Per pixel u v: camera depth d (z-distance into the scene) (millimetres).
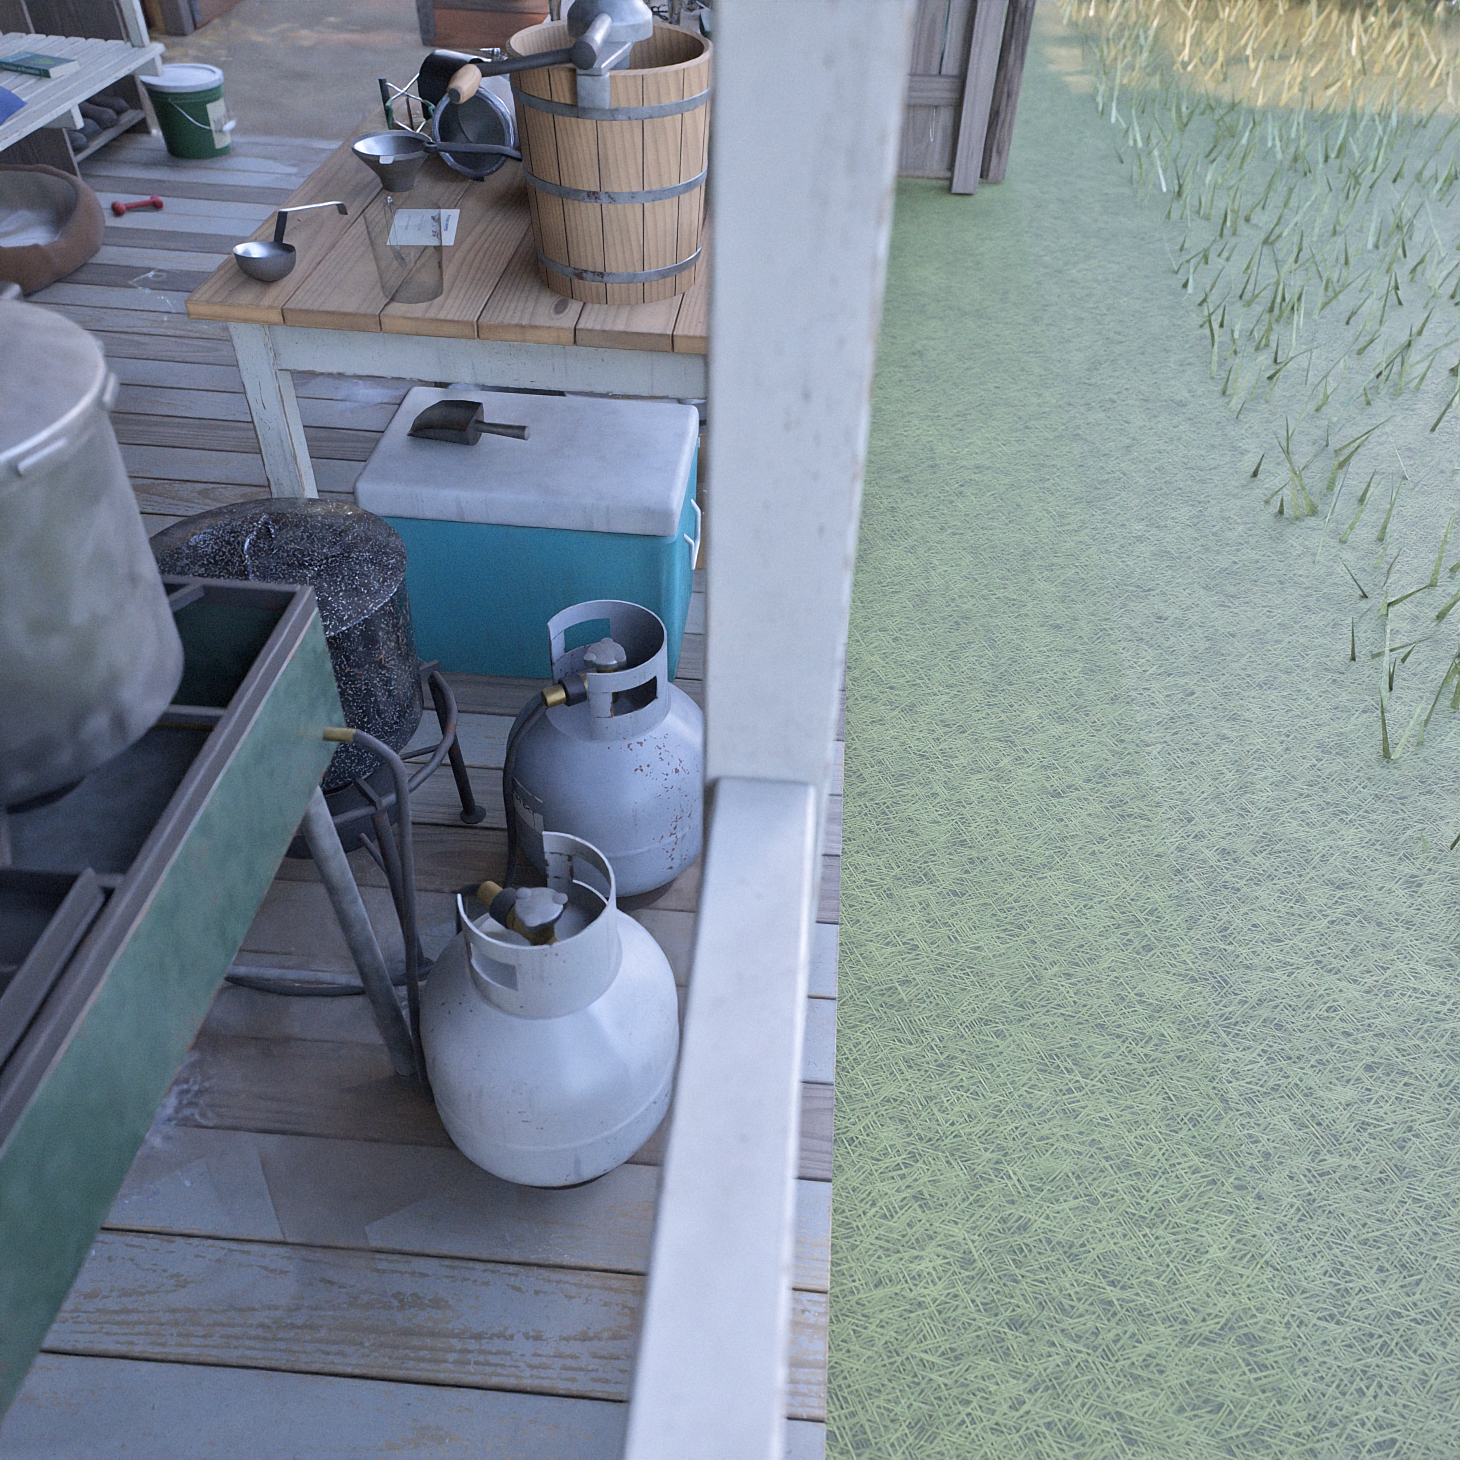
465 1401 1424
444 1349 1465
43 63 3559
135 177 4311
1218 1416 1448
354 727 1622
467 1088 1411
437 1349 1465
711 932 776
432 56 2321
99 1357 1465
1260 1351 1503
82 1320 1483
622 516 2119
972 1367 1477
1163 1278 1563
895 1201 1626
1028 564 2738
